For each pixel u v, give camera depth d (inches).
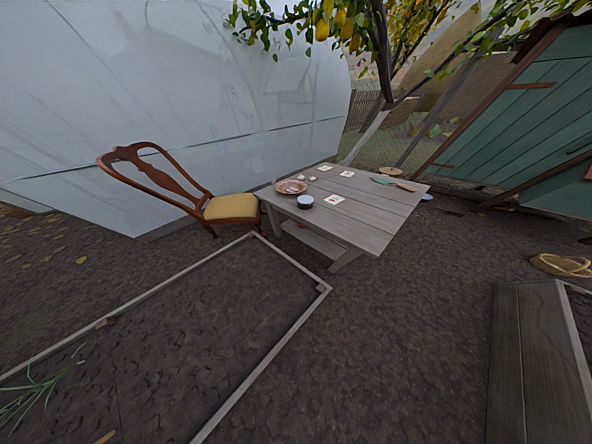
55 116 28.32
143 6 32.72
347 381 27.47
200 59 38.75
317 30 30.45
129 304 29.74
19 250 55.91
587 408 18.35
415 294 38.68
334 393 26.43
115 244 56.45
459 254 47.44
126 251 53.58
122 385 22.12
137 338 26.22
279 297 30.94
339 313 35.99
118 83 30.99
